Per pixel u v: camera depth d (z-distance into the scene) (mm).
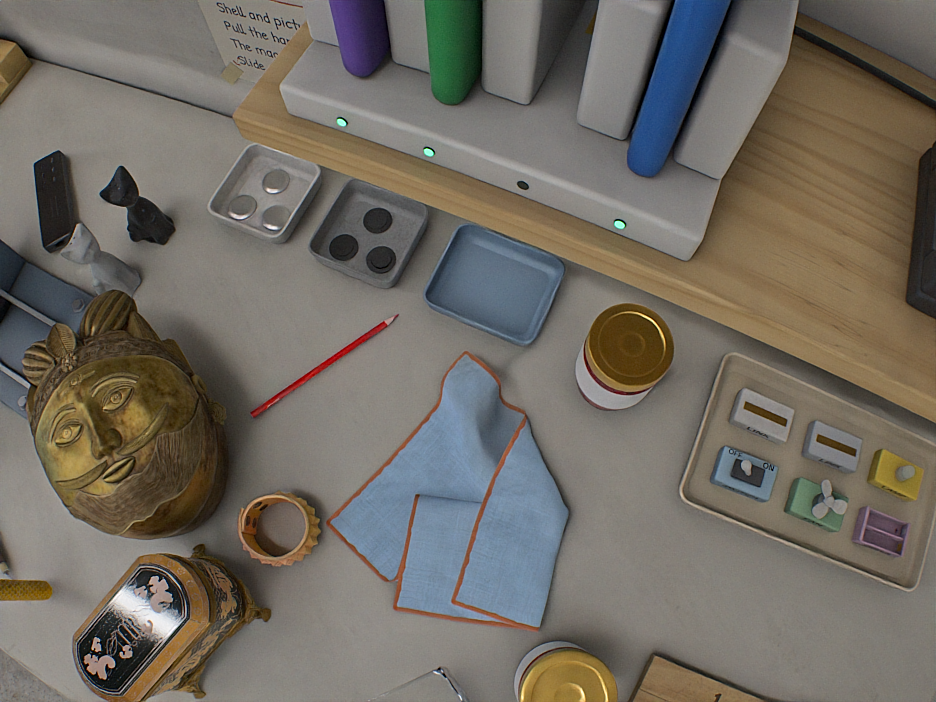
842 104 311
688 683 537
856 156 300
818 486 586
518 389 645
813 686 541
